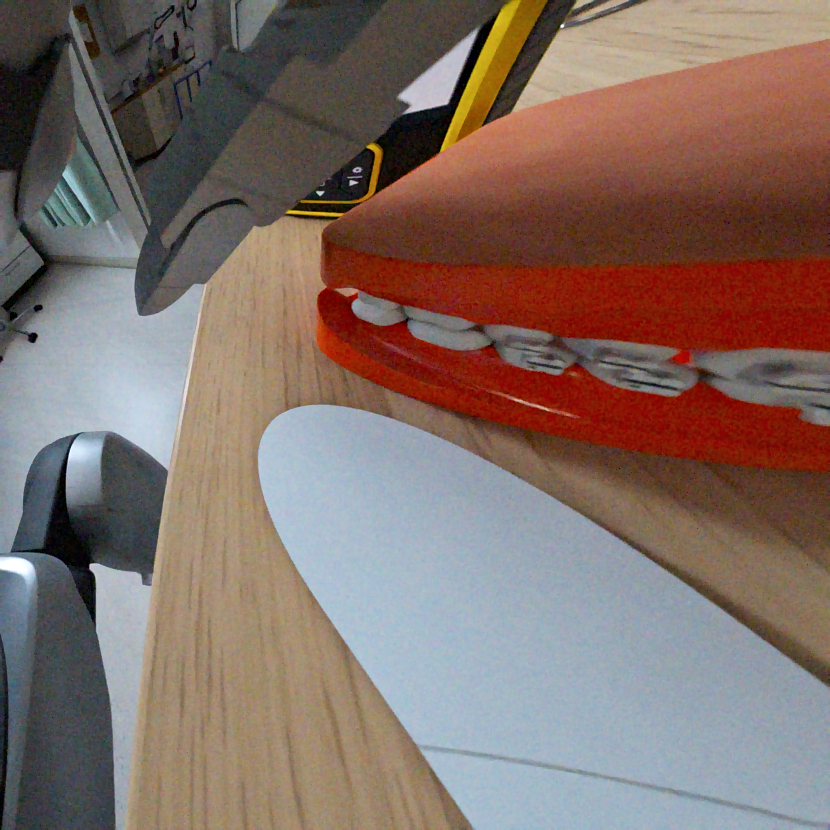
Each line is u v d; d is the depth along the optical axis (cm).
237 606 6.8
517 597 5.6
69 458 24.4
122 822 49.2
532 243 5.1
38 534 20.1
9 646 14.2
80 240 183.9
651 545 5.8
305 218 15.3
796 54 6.0
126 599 62.1
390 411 7.9
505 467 6.7
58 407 110.3
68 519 21.8
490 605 5.7
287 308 11.5
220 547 7.4
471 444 7.0
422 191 6.9
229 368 10.7
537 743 5.0
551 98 14.1
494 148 7.0
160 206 5.9
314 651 6.1
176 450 9.5
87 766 13.8
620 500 6.1
